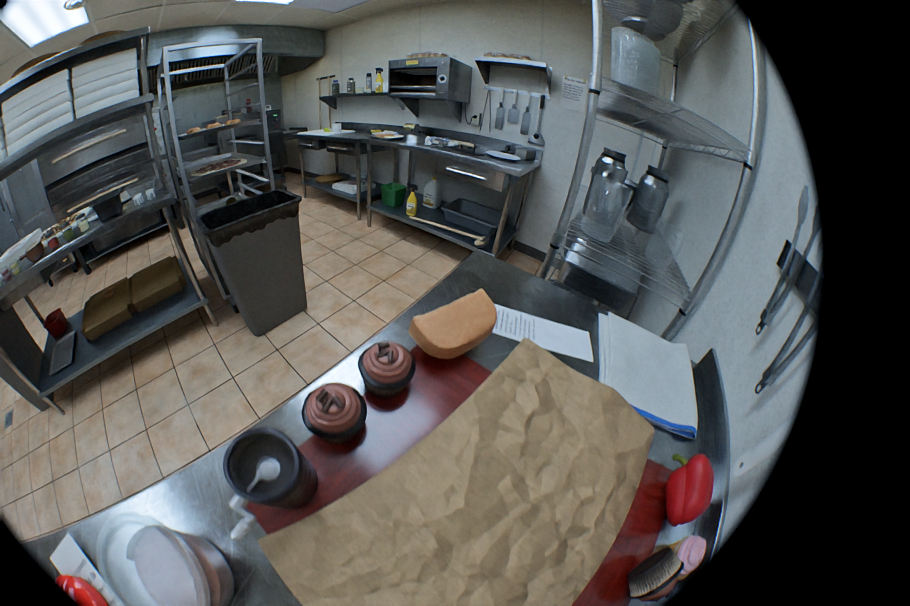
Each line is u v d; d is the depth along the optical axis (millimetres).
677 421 151
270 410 1068
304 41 2479
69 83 388
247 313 1303
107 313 1055
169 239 2503
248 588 86
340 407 209
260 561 114
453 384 288
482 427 237
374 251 2261
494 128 1958
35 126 324
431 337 296
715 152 245
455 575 107
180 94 2649
